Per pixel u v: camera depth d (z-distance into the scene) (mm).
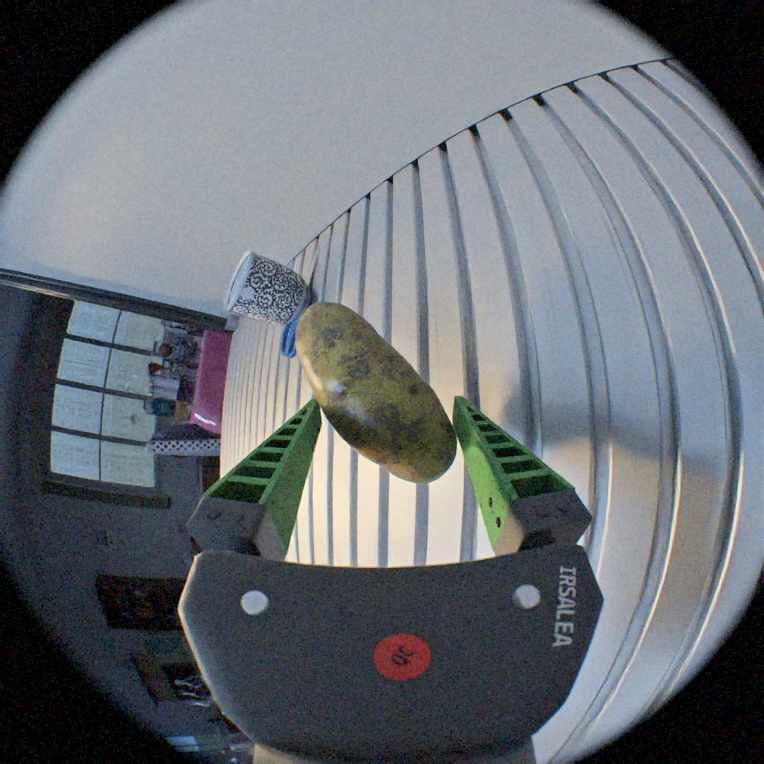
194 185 228
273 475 81
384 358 122
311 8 67
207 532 58
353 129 193
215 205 269
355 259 271
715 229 56
